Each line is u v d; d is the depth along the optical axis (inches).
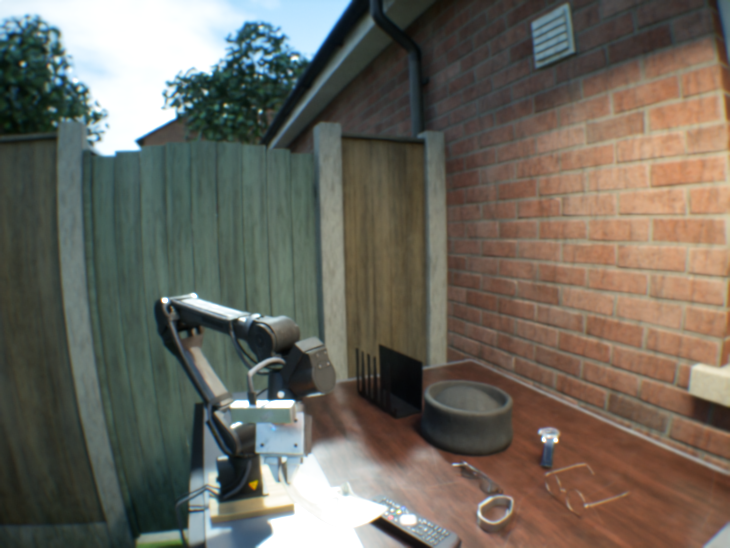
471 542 24.35
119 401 60.34
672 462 29.90
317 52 110.07
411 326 77.79
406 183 75.07
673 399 36.60
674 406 36.44
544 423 40.92
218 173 63.70
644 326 40.37
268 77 413.61
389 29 76.35
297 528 26.56
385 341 76.13
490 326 66.91
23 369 53.75
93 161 56.33
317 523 27.18
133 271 60.06
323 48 106.02
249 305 67.24
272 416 21.49
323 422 44.06
